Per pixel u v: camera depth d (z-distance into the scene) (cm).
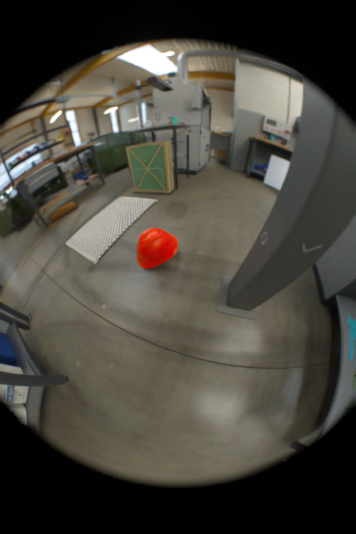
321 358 30.4
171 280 68.4
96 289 65.2
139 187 136.5
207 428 22.9
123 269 73.3
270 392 29.5
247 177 187.5
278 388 29.6
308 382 24.9
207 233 90.2
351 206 7.2
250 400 29.4
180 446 15.9
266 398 28.0
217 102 484.4
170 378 39.9
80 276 70.5
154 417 27.4
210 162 266.6
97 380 35.7
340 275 37.3
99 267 74.6
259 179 195.9
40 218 101.6
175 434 21.3
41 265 77.5
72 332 48.7
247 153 187.3
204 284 66.5
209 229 93.0
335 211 10.4
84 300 60.7
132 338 50.4
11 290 58.1
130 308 59.2
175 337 51.0
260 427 17.2
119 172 239.5
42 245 95.5
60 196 134.9
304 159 11.0
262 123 117.1
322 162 7.0
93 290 64.7
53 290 63.3
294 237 19.3
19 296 56.1
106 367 40.7
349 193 6.2
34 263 79.5
